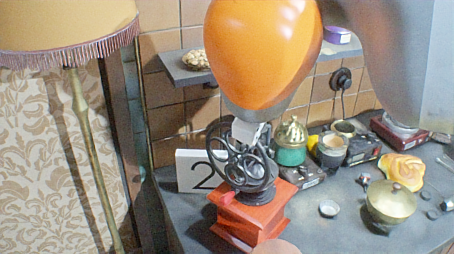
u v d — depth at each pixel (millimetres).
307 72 399
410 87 286
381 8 308
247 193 771
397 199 837
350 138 1067
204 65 773
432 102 282
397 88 296
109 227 880
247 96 408
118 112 888
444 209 924
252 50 336
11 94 750
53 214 978
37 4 451
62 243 1050
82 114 679
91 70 809
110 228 881
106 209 840
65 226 1021
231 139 1087
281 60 339
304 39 342
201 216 893
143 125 946
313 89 1119
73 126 864
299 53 345
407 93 290
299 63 358
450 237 846
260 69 351
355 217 903
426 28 270
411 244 832
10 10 450
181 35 838
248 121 485
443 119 290
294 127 964
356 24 373
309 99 1136
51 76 773
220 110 1012
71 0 468
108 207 841
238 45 337
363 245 832
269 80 364
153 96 894
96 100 855
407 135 1114
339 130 1088
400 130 1119
